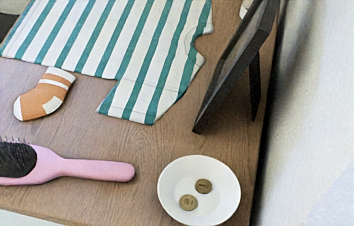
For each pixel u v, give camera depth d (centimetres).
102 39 71.9
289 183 45.6
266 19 45.4
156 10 76.7
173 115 64.3
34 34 71.7
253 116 63.5
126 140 61.3
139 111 63.6
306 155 41.4
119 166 56.8
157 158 60.0
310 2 59.0
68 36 71.9
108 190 56.8
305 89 48.9
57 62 68.5
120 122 63.1
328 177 33.1
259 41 45.8
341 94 34.9
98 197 56.1
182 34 73.5
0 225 65.8
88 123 62.6
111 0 77.6
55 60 68.7
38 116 62.2
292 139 49.4
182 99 66.1
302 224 38.0
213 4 79.1
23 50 69.3
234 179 56.0
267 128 70.7
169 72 68.6
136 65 69.0
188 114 64.6
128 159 59.6
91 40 71.6
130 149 60.5
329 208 34.7
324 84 41.0
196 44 73.0
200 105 65.7
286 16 80.6
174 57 70.5
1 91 65.1
